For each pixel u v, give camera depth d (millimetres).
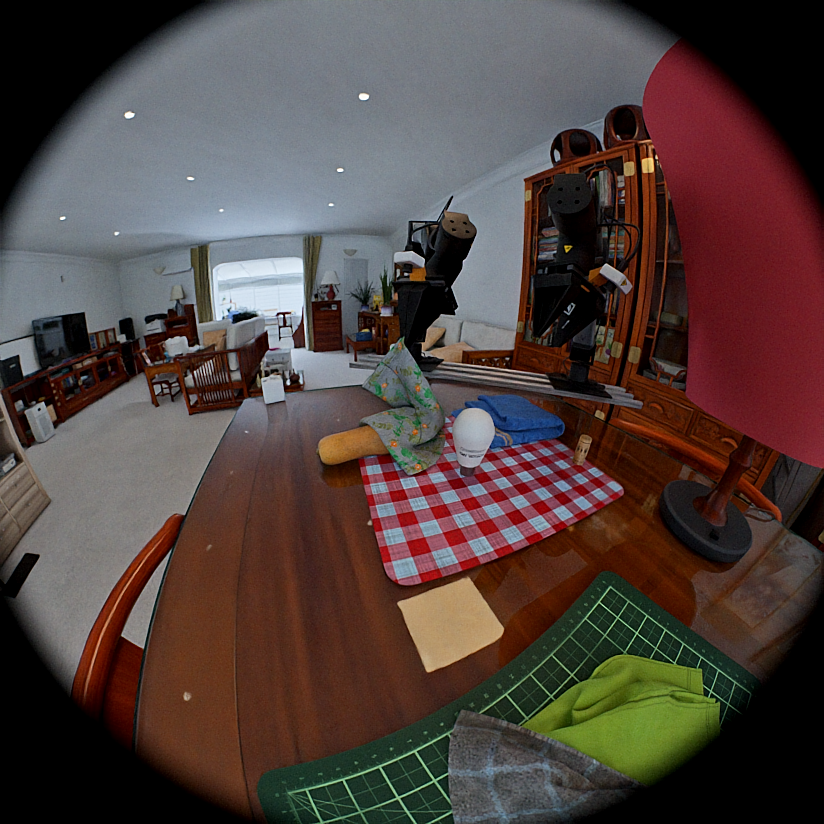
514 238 2121
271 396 587
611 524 263
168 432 1878
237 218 2923
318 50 539
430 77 817
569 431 510
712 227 118
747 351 118
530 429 459
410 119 1264
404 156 1838
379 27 437
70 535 614
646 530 241
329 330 5208
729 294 125
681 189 139
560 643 138
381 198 2934
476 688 115
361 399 653
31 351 1162
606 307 1177
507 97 916
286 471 366
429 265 417
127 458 1405
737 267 106
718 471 345
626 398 689
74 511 763
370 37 499
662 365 958
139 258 3163
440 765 63
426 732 86
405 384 447
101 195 958
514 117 1109
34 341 1186
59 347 1664
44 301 1321
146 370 2194
